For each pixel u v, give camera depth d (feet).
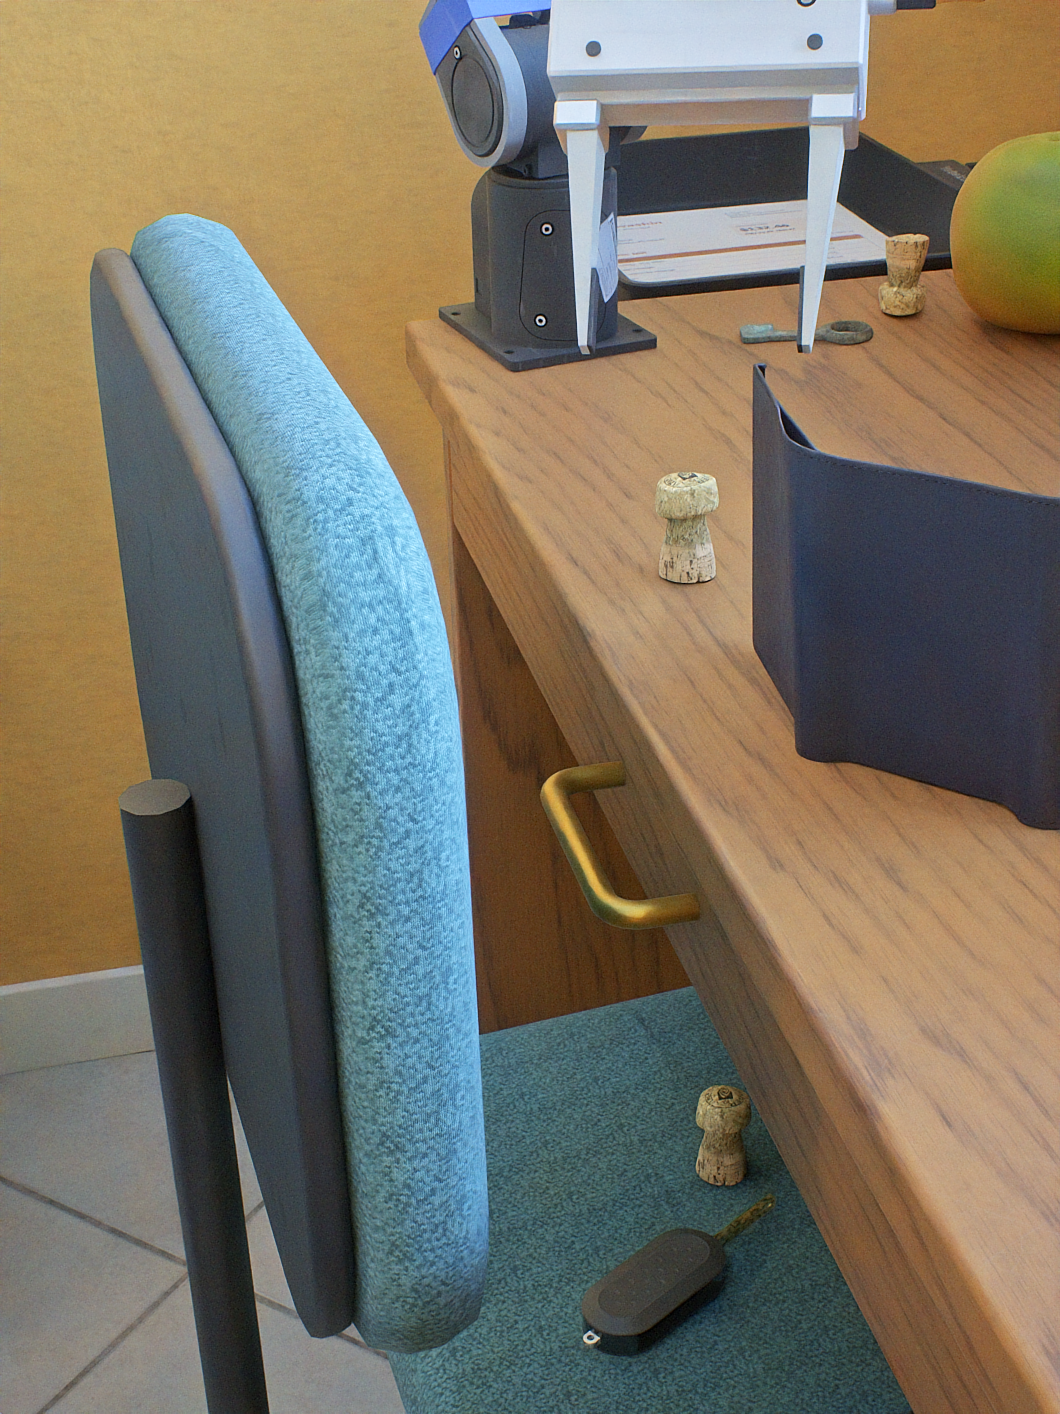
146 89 4.686
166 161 4.767
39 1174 5.386
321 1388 4.719
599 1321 2.699
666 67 2.642
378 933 1.684
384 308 5.040
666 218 4.801
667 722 2.294
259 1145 2.147
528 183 3.272
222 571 1.650
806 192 4.983
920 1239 1.626
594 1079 3.210
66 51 4.611
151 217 4.816
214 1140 2.430
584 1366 2.694
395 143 4.866
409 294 5.039
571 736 2.908
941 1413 1.779
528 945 4.129
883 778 2.174
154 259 2.243
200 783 2.130
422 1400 2.694
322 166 4.852
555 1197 2.977
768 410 2.219
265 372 1.859
